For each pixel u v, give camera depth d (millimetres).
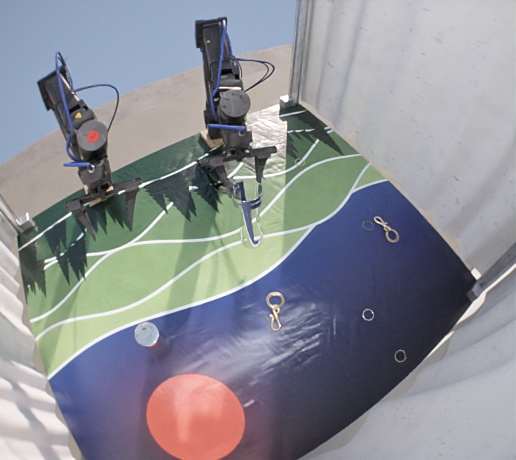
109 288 757
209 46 667
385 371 656
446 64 596
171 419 586
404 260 825
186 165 999
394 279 793
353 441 543
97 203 910
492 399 220
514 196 576
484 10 387
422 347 684
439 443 253
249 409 611
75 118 528
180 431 571
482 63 488
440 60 601
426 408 367
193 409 604
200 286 774
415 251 842
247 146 665
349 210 915
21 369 495
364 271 806
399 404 478
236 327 719
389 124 880
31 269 768
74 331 681
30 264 777
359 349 690
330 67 975
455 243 1832
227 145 670
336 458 456
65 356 640
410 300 758
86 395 591
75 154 760
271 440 569
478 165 659
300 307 750
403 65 710
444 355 676
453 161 728
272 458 543
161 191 938
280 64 3129
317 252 835
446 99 661
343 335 711
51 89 559
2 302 596
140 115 2475
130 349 673
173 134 2317
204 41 706
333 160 1029
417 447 293
